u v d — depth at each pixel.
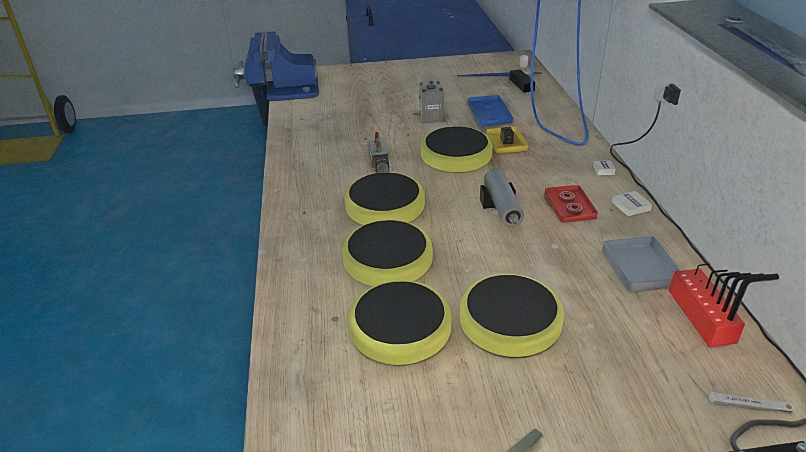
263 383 0.865
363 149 1.385
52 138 3.366
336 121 1.498
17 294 2.370
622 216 1.157
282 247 1.110
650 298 0.980
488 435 0.789
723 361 0.874
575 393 0.837
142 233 2.663
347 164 1.335
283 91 1.611
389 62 1.786
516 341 0.873
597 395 0.833
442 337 0.892
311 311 0.977
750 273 0.884
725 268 1.010
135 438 1.843
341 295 1.005
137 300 2.325
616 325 0.935
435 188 1.250
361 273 1.011
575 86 1.543
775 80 0.681
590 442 0.777
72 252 2.570
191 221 2.724
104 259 2.527
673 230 1.118
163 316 2.253
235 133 3.372
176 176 3.030
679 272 0.966
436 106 1.456
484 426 0.799
